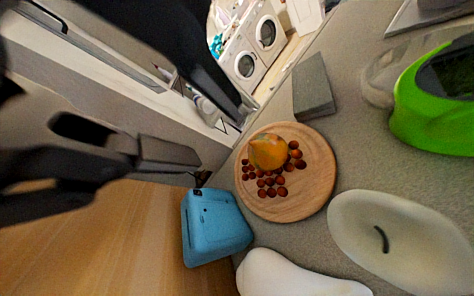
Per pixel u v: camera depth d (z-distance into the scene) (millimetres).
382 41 162
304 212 147
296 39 1725
